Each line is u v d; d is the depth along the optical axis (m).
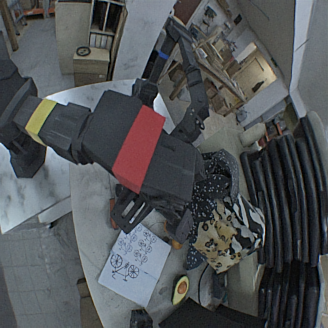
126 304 0.250
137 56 1.003
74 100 0.488
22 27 0.694
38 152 0.341
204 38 2.736
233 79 2.254
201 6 2.186
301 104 1.727
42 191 0.327
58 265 0.630
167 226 0.185
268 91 2.725
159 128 0.102
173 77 2.054
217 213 0.345
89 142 0.086
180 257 0.382
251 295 0.323
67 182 0.394
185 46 0.283
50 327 0.351
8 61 0.062
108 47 0.963
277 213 0.317
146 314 0.239
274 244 0.330
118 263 0.277
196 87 0.246
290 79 1.513
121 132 0.094
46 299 0.450
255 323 0.186
